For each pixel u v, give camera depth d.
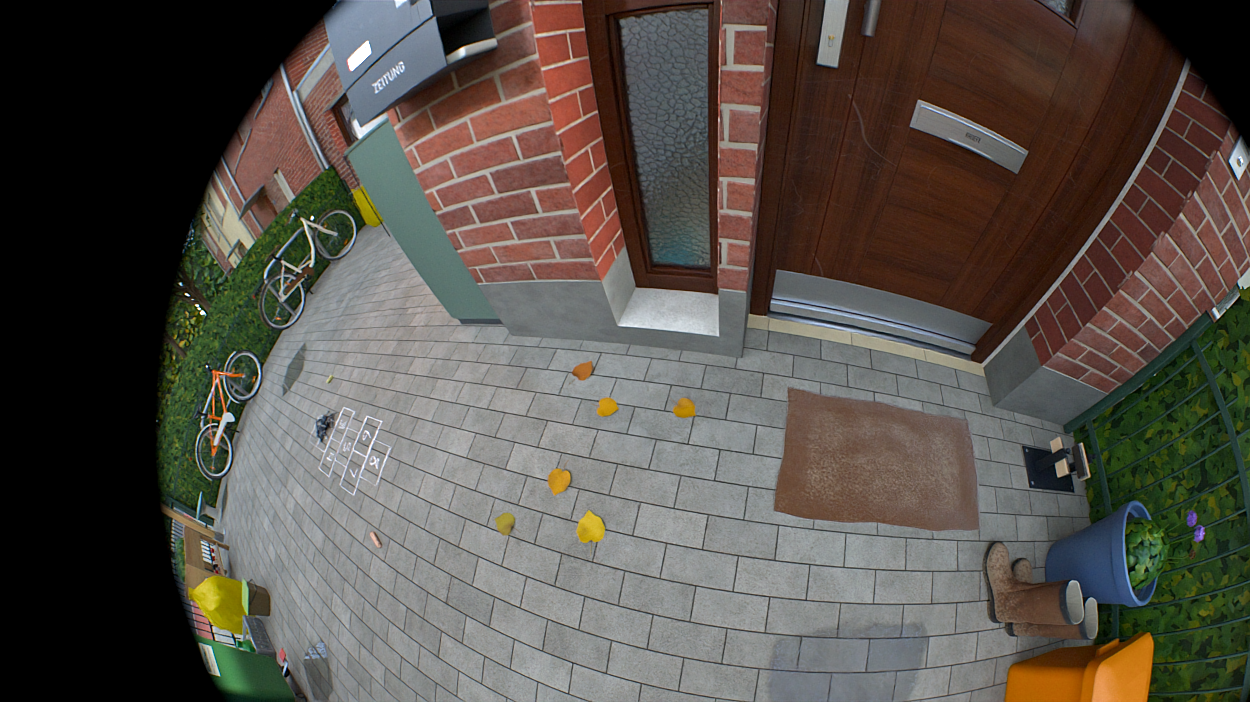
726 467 0.957
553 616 0.739
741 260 0.766
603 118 0.573
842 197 0.775
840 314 1.169
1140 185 0.271
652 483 0.927
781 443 0.997
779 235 0.934
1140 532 0.457
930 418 1.046
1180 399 0.460
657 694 0.670
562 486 0.905
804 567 0.838
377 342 1.171
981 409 1.091
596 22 0.327
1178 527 0.412
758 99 0.409
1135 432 0.664
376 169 0.421
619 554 0.832
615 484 0.919
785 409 1.050
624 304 1.077
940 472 0.964
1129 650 0.325
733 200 0.617
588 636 0.725
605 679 0.676
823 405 1.050
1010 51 0.243
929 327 1.144
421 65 0.157
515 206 0.629
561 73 0.373
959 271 0.885
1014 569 0.798
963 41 0.281
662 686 0.681
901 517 0.892
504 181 0.556
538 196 0.610
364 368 1.090
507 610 0.728
